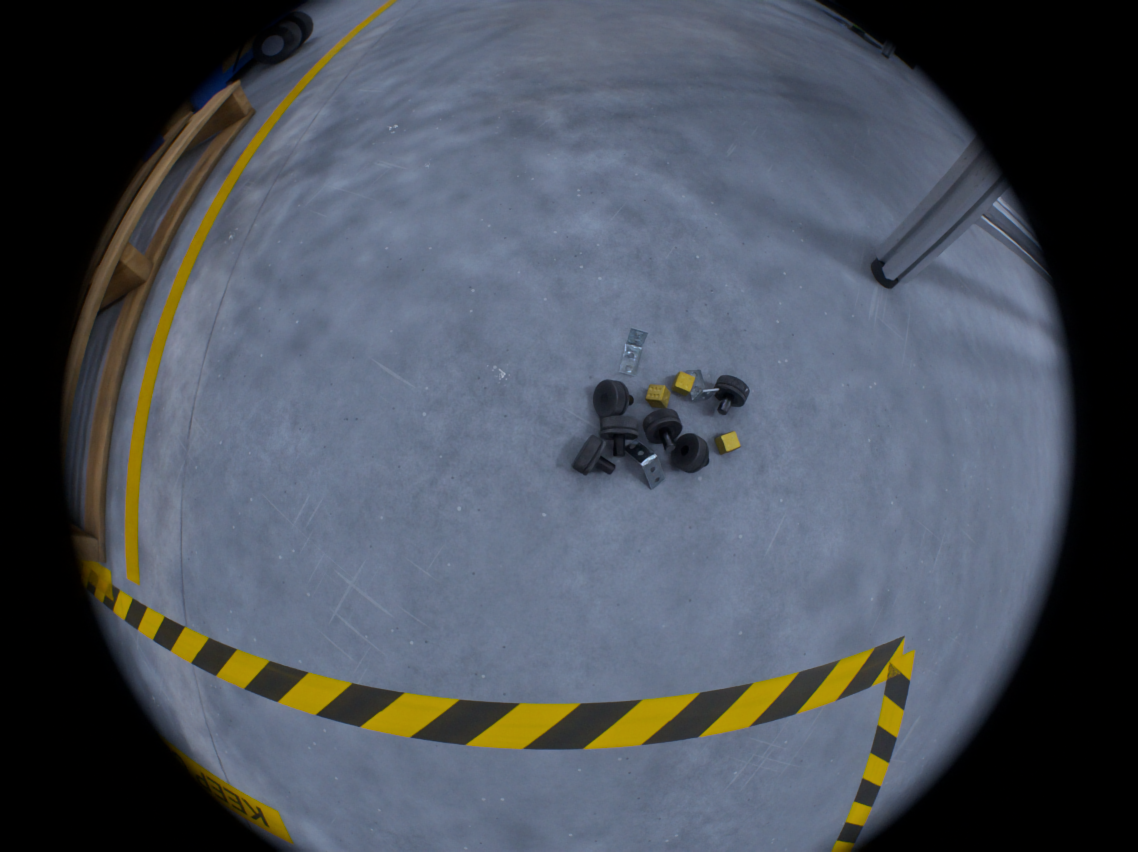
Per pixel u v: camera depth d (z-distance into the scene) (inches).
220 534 12.59
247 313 14.98
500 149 17.27
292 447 13.56
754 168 17.53
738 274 15.64
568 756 11.21
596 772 11.04
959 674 11.18
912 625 12.13
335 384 14.17
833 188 17.67
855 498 13.48
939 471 13.79
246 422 13.74
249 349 14.53
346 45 23.18
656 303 15.15
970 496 13.50
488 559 12.86
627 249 15.74
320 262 15.57
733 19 25.71
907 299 15.97
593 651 12.20
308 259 15.63
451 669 11.92
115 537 11.92
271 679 11.26
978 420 14.50
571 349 14.61
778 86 20.83
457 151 17.26
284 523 12.86
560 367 14.44
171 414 13.74
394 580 12.58
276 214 16.52
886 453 13.94
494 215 16.10
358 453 13.57
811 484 13.60
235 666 11.21
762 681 11.85
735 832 9.99
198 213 17.18
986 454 14.05
